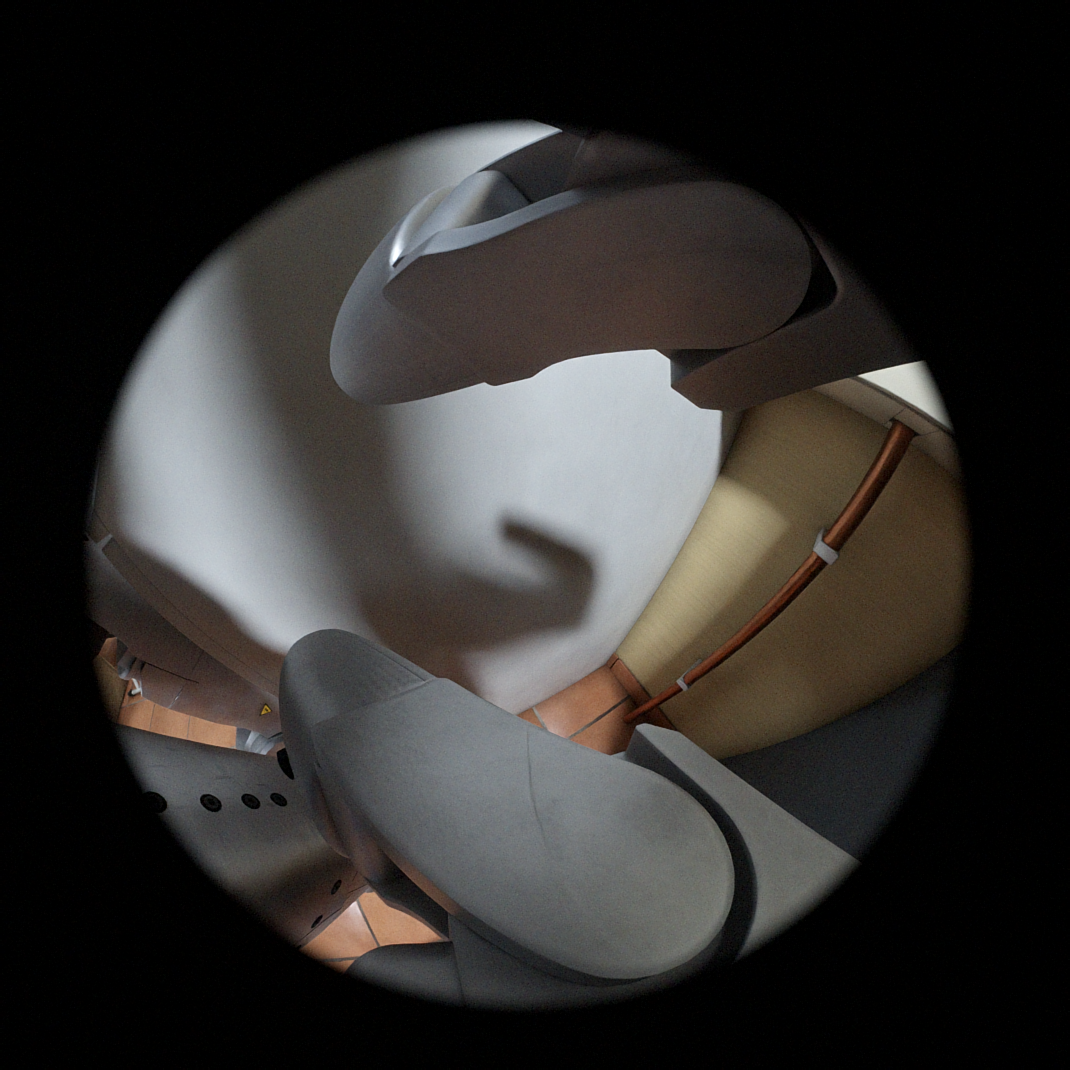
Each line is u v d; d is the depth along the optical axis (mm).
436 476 121
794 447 190
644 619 528
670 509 277
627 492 211
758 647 297
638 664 587
